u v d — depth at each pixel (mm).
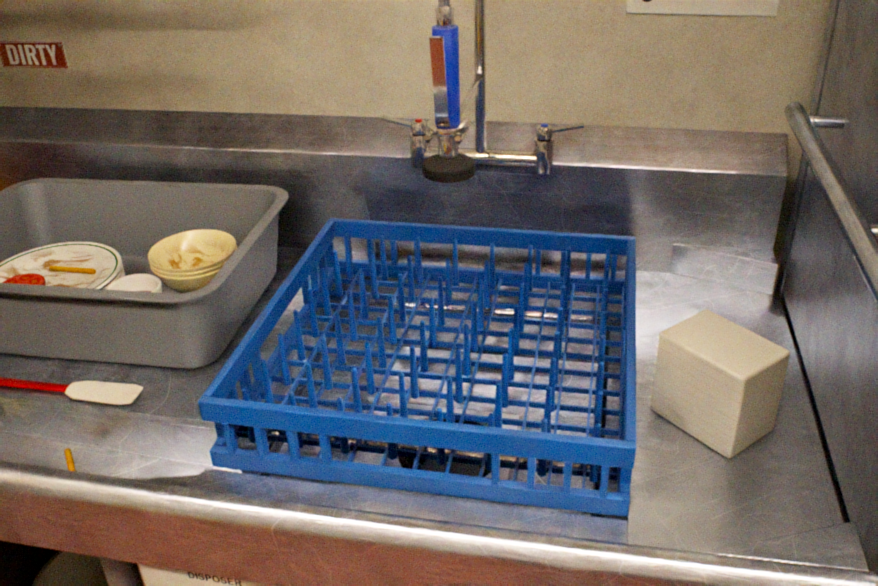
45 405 1142
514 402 1087
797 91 1259
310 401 1059
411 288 1301
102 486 894
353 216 1463
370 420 926
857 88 985
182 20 1399
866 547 828
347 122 1422
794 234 1263
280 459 987
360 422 930
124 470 1129
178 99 1477
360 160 1405
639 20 1254
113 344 1186
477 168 1370
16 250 1446
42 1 1432
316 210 1472
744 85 1271
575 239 1305
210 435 1105
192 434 1111
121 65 1465
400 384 1016
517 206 1391
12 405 1156
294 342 1230
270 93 1436
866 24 963
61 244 1441
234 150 1444
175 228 1460
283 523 851
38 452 1156
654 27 1254
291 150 1424
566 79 1322
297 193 1462
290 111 1445
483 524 922
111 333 1173
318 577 878
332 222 1372
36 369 1207
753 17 1218
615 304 1367
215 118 1467
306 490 976
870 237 740
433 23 1319
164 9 1396
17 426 1177
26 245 1471
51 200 1481
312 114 1440
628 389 959
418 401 1358
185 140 1465
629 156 1323
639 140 1327
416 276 1360
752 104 1283
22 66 1500
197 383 1167
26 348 1223
